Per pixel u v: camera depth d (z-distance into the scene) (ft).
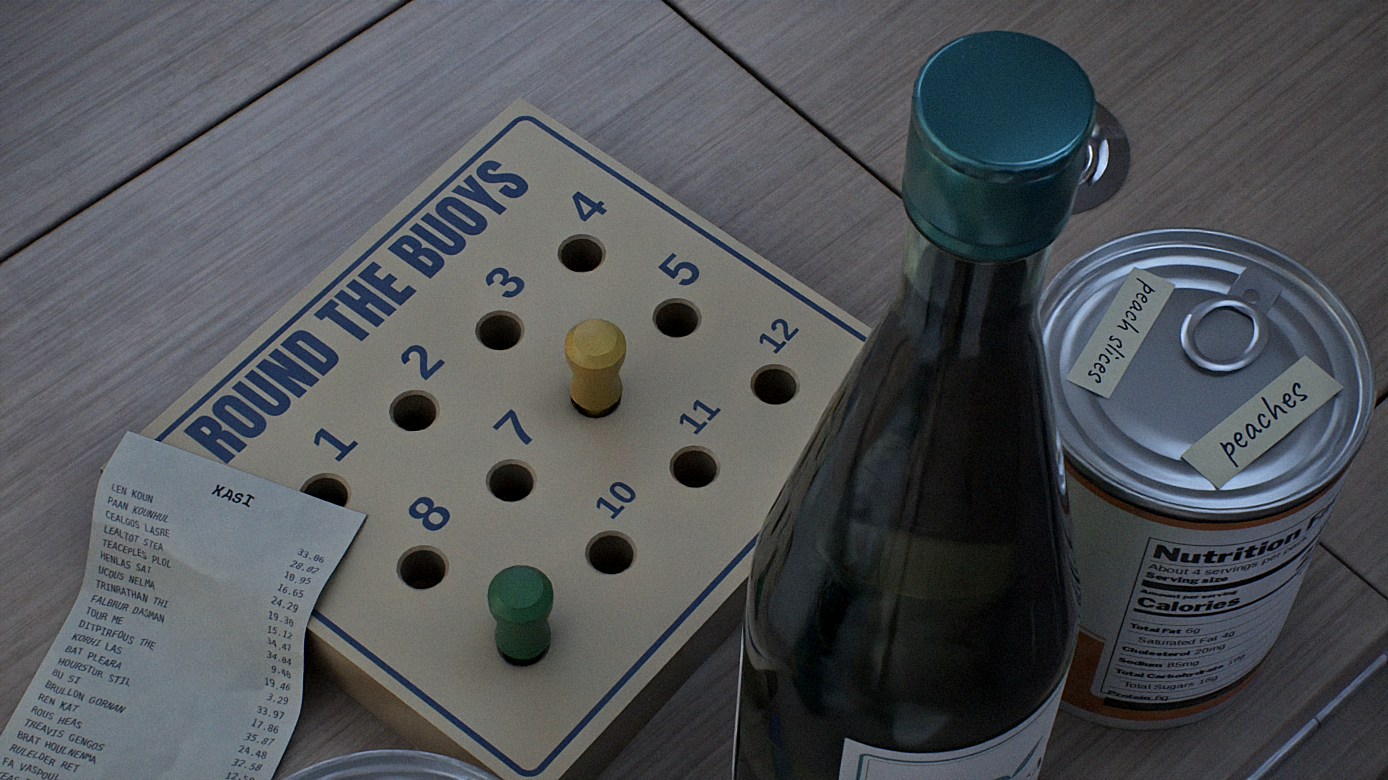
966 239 1.578
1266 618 2.296
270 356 2.520
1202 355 2.184
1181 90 2.823
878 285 2.676
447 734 2.308
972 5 2.883
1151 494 2.119
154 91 2.795
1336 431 2.154
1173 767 2.392
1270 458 2.139
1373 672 2.526
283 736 2.384
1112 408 2.162
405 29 2.848
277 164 2.745
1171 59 2.846
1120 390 2.172
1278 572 2.219
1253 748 2.404
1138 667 2.315
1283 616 2.346
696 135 2.777
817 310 2.562
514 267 2.582
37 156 2.745
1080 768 2.389
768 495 2.446
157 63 2.816
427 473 2.452
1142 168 2.764
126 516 2.434
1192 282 2.233
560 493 2.443
